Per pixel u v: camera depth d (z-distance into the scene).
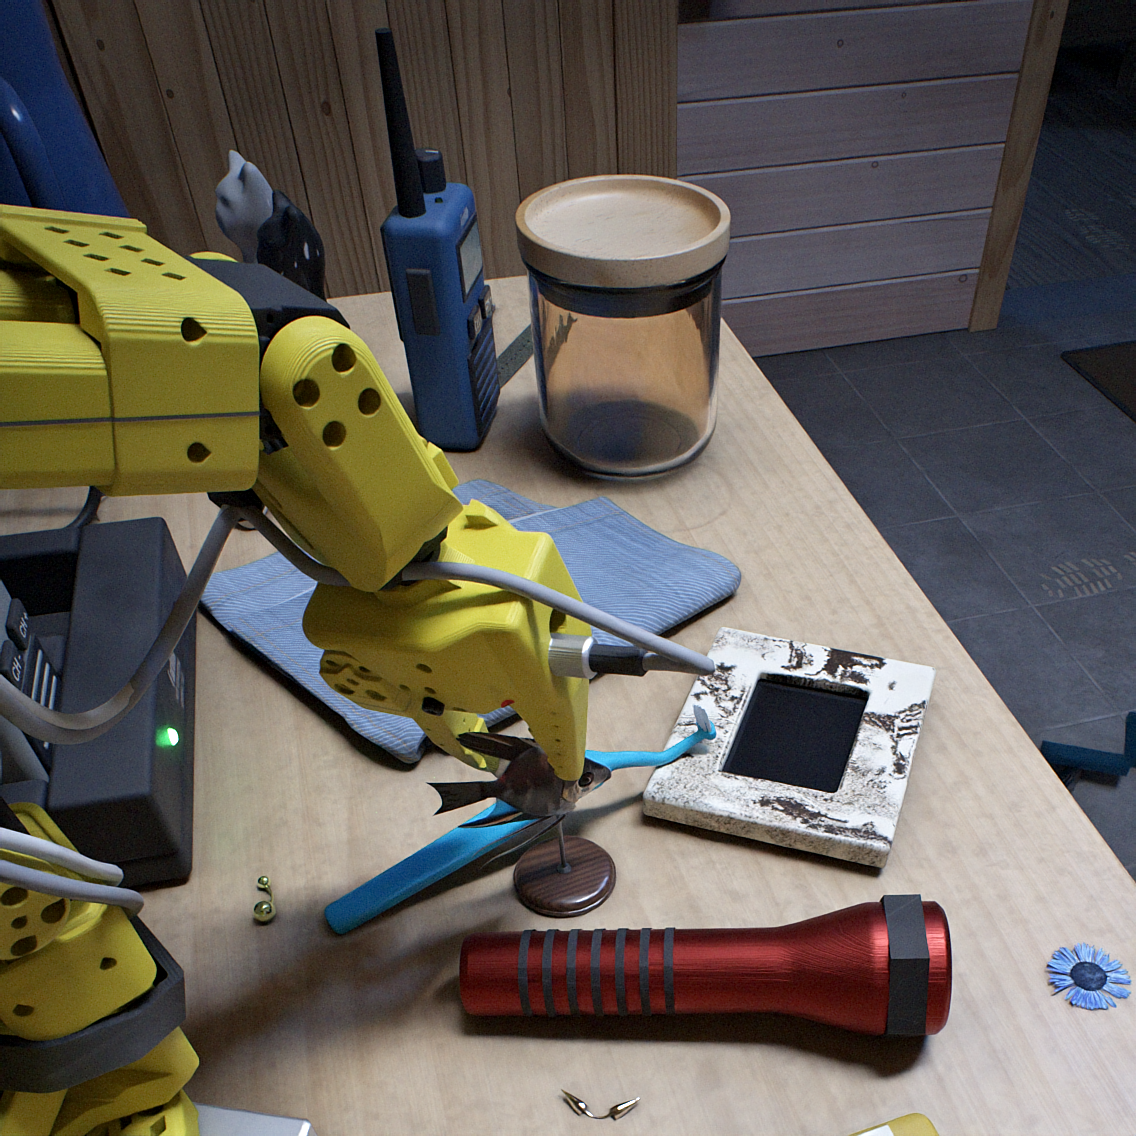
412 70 1.802
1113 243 2.967
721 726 0.457
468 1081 0.373
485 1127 0.362
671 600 0.509
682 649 0.282
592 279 0.505
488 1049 0.381
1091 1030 0.387
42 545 0.475
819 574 0.548
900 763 0.445
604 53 1.868
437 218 0.528
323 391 0.218
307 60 1.750
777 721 0.469
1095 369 2.531
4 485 0.191
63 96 0.524
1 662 0.369
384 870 0.429
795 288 2.461
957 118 2.292
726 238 0.522
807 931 0.364
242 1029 0.385
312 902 0.419
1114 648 1.928
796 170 2.279
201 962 0.402
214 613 0.515
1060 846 0.439
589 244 0.525
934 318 2.608
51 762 0.397
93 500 0.560
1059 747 1.736
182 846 0.415
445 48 1.795
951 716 0.485
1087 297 2.756
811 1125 0.364
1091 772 1.741
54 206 0.491
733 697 0.468
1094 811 1.689
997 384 2.495
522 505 0.574
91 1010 0.272
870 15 2.110
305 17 1.711
